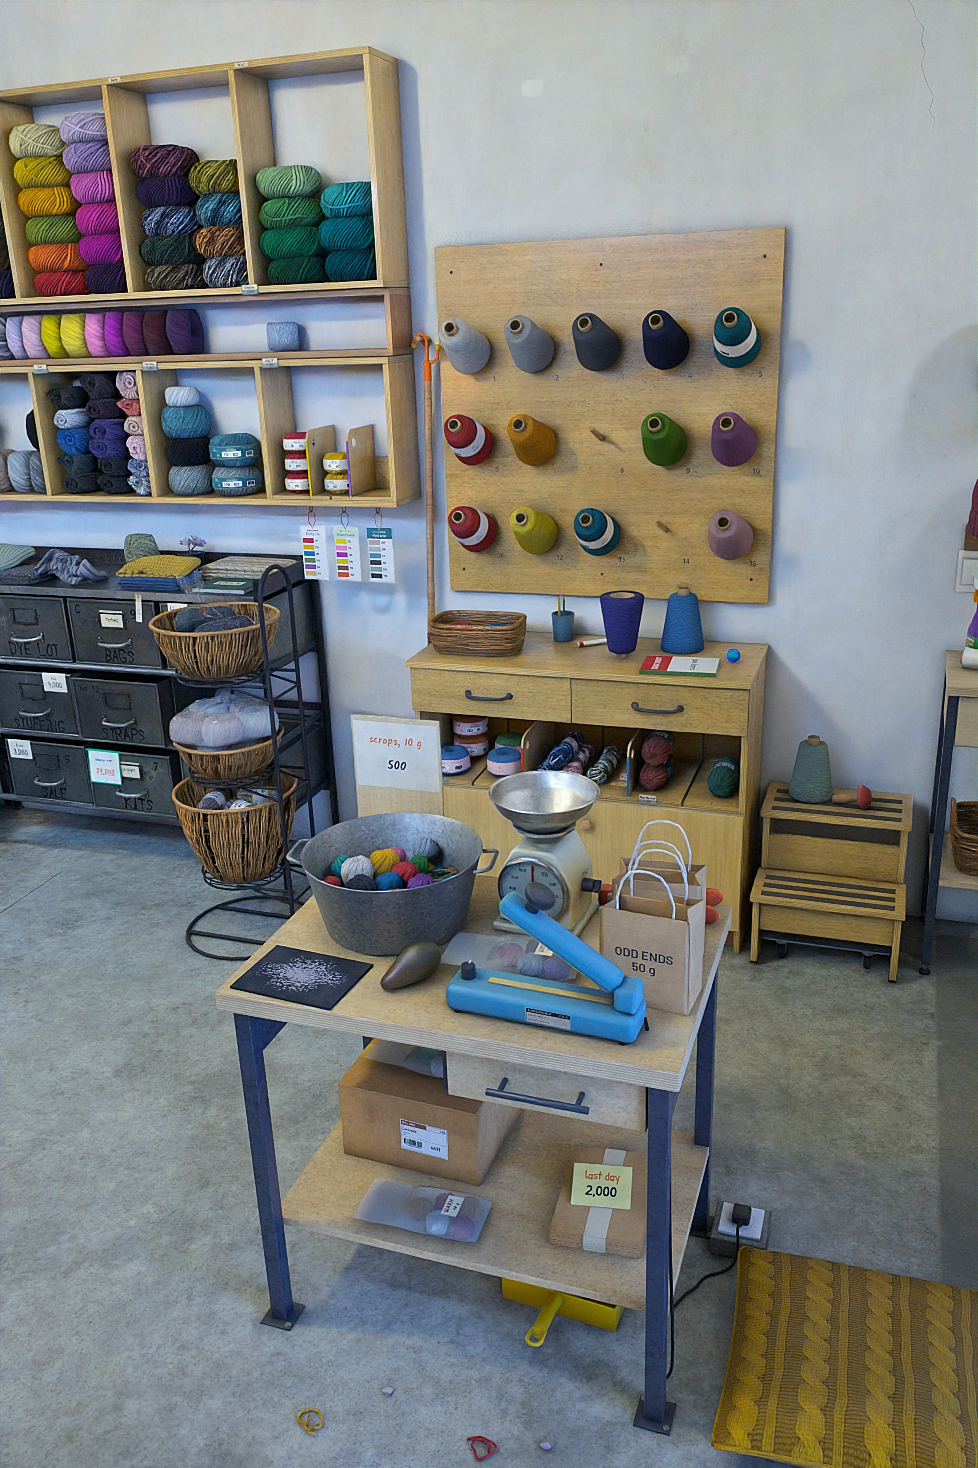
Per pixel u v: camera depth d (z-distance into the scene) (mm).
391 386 3454
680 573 3510
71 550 4242
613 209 3261
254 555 3996
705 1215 2426
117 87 3472
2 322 3882
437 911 2075
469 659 3482
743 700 3195
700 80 3085
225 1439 2032
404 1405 2082
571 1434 2016
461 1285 2334
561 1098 1874
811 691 3527
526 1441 2007
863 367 3184
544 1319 2164
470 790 3575
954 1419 1882
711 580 3486
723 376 3283
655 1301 1938
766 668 3549
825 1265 2198
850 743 3540
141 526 4123
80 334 3786
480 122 3301
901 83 2939
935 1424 1872
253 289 3475
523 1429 2029
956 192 2978
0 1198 2617
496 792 2152
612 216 3268
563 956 1825
